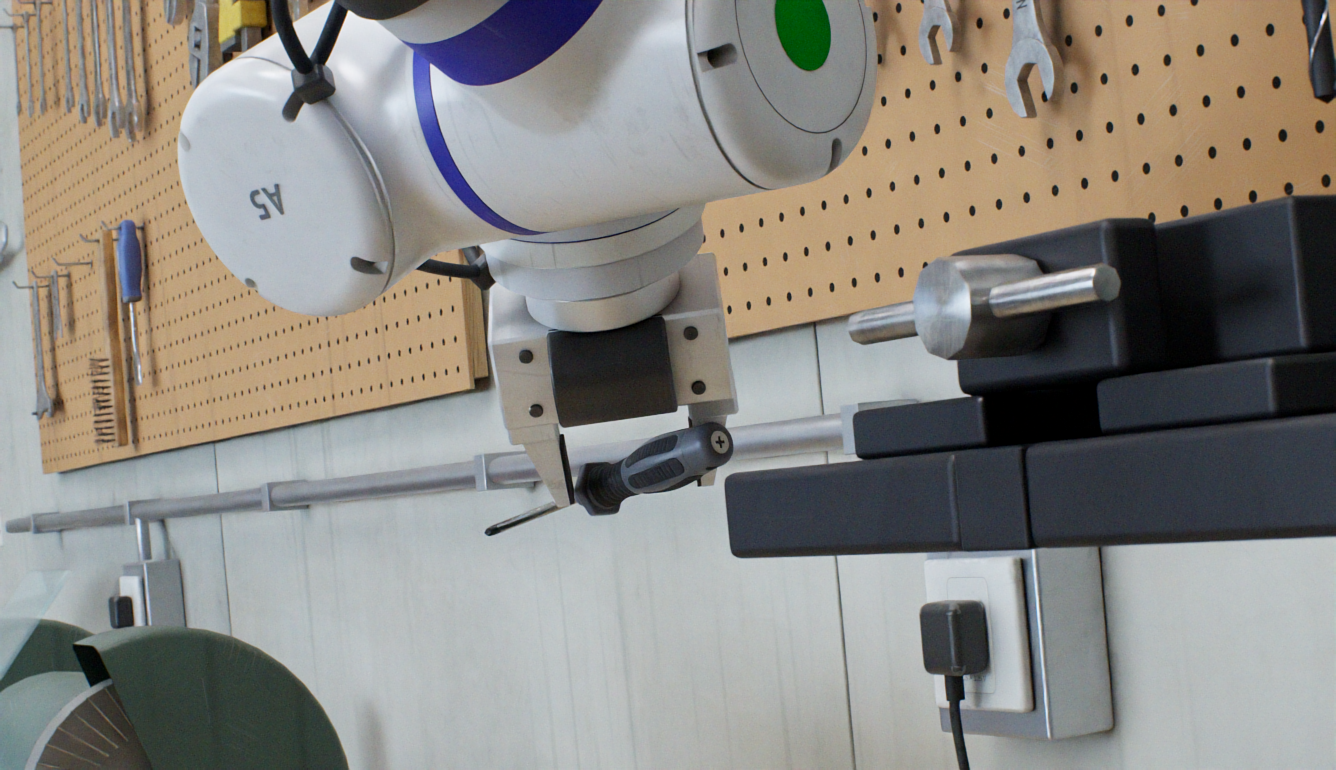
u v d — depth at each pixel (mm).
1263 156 1080
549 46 705
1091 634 1238
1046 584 1225
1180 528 436
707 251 1555
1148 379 464
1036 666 1227
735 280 1525
